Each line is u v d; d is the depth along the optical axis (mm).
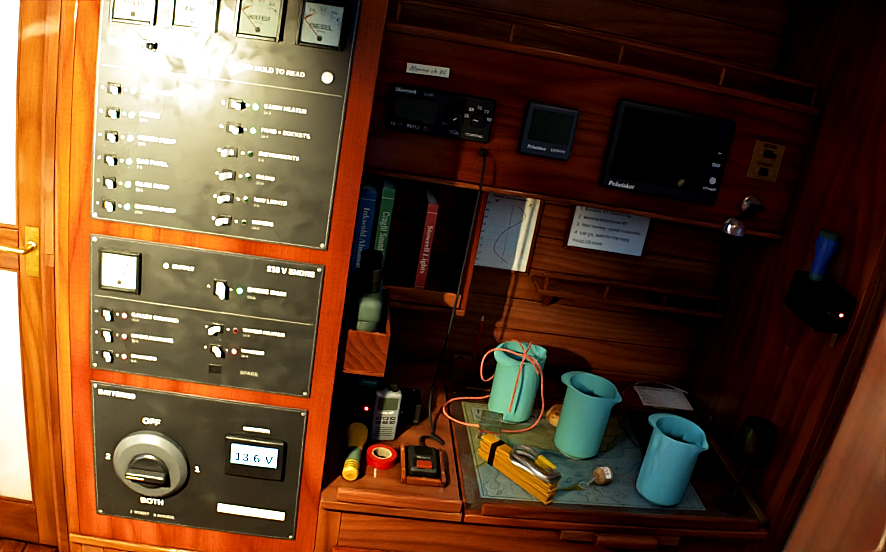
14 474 2190
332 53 1202
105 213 1264
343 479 1558
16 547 2248
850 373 1511
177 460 1425
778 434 1680
